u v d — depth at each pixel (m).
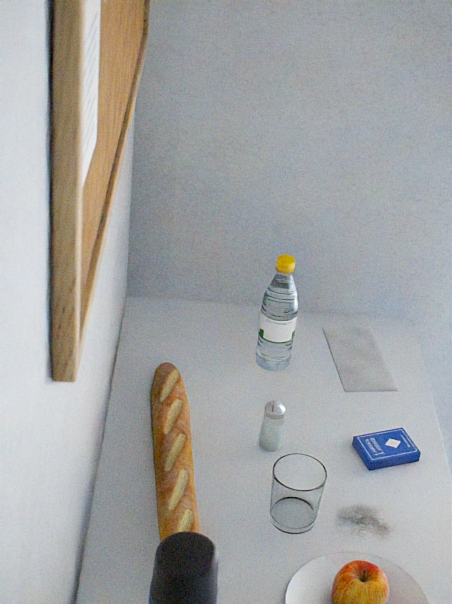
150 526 1.530
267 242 2.051
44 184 0.823
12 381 0.743
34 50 0.722
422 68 1.879
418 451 1.721
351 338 2.002
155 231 2.024
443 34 1.848
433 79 1.891
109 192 1.224
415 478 1.693
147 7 1.659
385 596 1.406
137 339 1.911
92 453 1.548
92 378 1.437
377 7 1.815
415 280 2.118
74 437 1.245
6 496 0.759
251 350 1.929
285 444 1.721
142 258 2.054
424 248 2.079
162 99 1.882
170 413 1.677
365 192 2.005
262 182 1.981
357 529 1.580
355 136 1.942
